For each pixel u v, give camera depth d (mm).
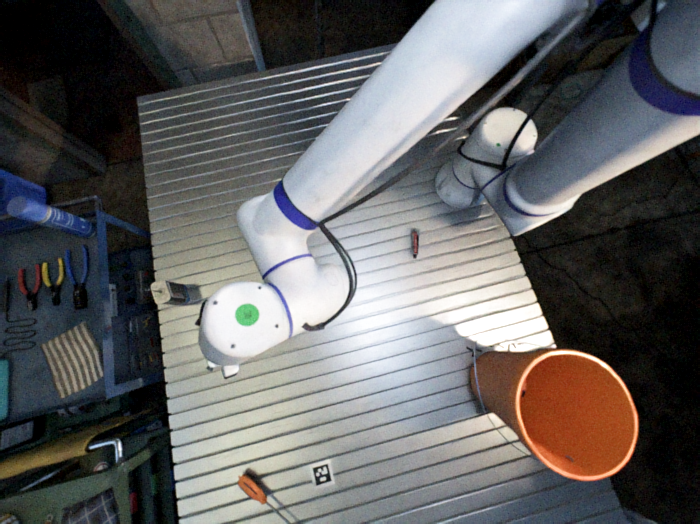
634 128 285
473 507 732
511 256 884
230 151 975
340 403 790
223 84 1039
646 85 248
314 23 2141
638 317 1629
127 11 1043
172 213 923
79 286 829
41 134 1455
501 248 890
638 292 1662
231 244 898
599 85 309
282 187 373
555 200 528
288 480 748
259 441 776
